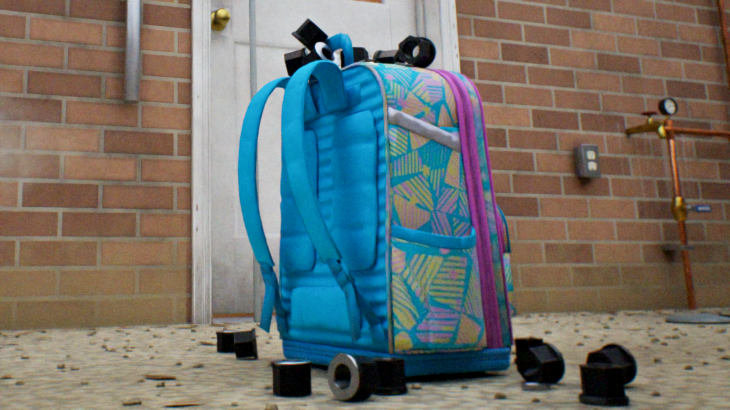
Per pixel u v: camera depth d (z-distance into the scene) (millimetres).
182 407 809
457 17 2841
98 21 2371
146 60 2398
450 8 2818
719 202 3100
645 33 3148
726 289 3019
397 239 995
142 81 2380
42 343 1651
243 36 2659
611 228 2887
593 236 2851
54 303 2163
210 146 2403
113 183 2286
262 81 2653
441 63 2777
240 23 2666
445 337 958
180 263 2307
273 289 1177
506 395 866
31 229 2182
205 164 2386
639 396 849
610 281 2836
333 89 1116
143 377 1059
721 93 3227
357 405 809
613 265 2856
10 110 2228
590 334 1728
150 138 2352
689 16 3254
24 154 2216
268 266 1167
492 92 2827
